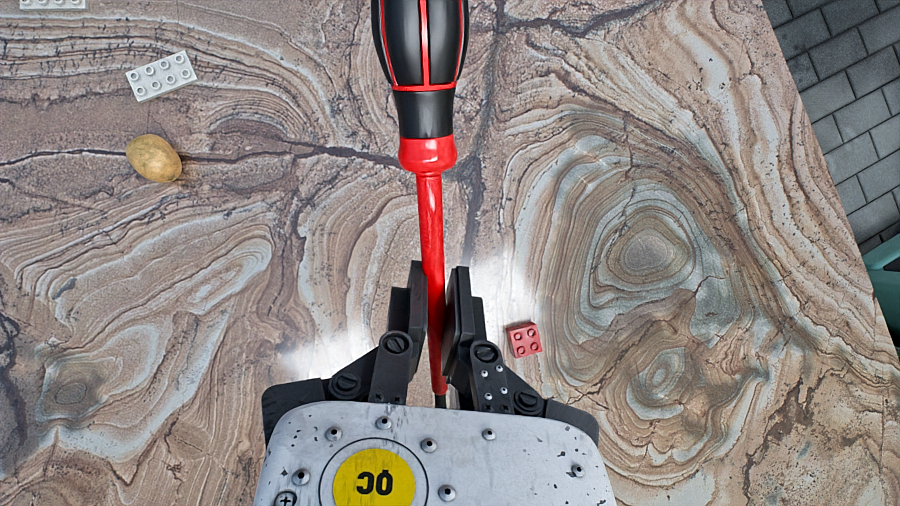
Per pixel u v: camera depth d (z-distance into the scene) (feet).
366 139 1.695
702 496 1.923
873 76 4.768
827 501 2.004
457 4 0.493
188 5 1.600
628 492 1.879
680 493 1.909
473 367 0.548
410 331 0.571
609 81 1.803
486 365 0.554
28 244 1.564
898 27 4.793
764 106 1.892
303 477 0.389
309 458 0.407
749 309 1.917
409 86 0.523
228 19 1.619
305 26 1.653
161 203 1.614
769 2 4.584
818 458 1.989
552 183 1.789
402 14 0.480
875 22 4.753
